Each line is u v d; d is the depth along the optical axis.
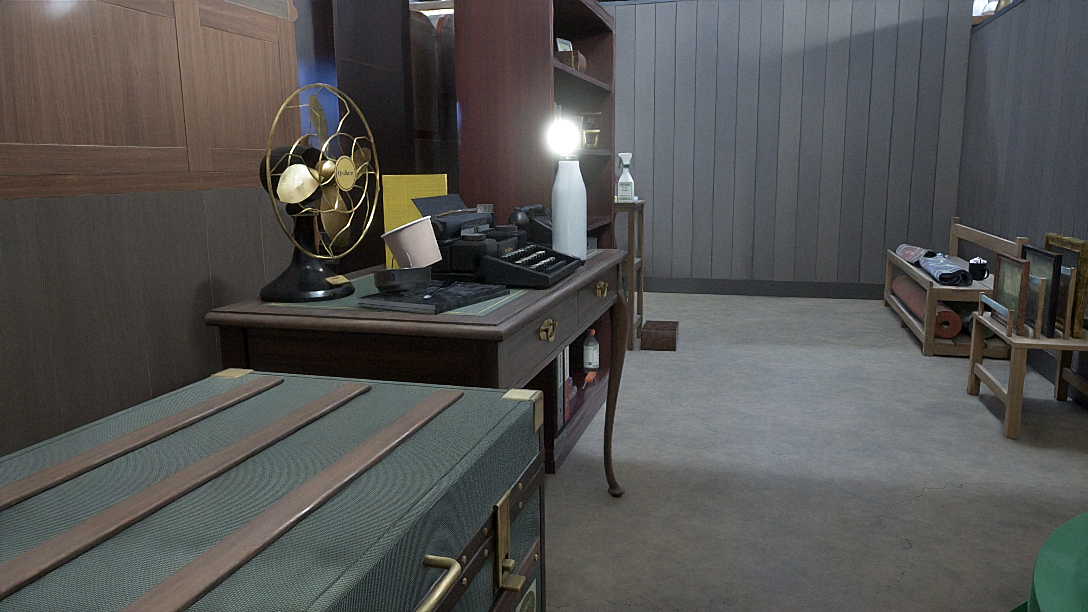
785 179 5.608
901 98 5.304
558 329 1.588
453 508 0.729
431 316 1.273
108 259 1.386
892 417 3.034
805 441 2.787
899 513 2.210
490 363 1.219
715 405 3.212
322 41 2.065
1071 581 0.538
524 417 0.939
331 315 1.293
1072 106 3.354
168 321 1.532
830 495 2.335
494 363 1.217
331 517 0.657
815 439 2.806
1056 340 2.747
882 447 2.719
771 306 5.384
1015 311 2.886
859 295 5.597
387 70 2.343
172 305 1.541
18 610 0.524
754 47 5.513
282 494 0.704
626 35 5.750
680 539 2.075
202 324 1.625
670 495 2.350
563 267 1.659
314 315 1.297
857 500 2.298
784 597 1.793
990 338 4.019
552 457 2.516
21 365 1.231
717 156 5.715
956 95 5.207
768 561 1.955
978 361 3.277
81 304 1.335
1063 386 3.202
